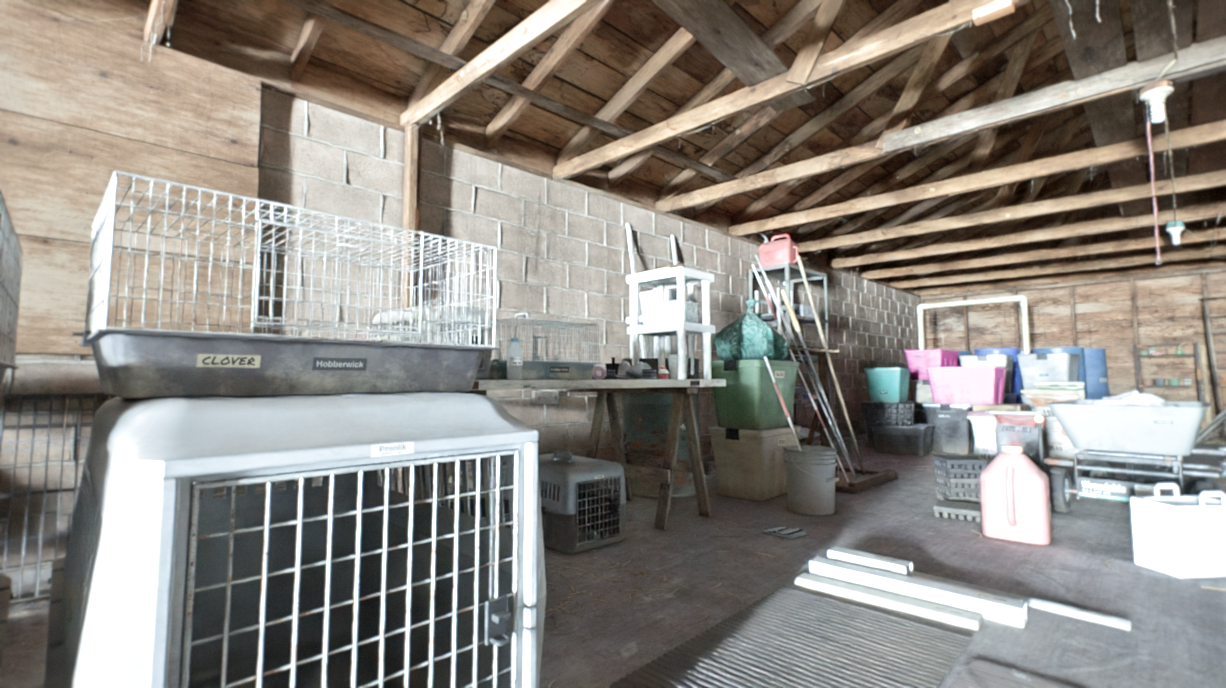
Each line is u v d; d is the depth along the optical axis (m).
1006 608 1.819
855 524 3.051
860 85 4.546
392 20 3.033
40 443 2.242
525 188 4.025
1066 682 1.466
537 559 1.087
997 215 5.384
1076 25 2.593
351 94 3.295
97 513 0.824
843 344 7.776
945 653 1.605
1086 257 8.772
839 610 1.913
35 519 2.222
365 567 1.759
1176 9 2.481
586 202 4.442
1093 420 3.197
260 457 0.757
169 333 0.975
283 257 2.894
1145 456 3.082
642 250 4.895
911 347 9.832
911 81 3.682
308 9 2.527
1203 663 1.566
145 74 2.498
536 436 1.076
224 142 2.693
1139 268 8.259
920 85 3.642
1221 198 7.775
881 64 4.409
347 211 3.134
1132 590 2.102
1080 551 2.574
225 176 2.688
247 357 1.078
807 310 6.143
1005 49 4.437
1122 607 1.946
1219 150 4.012
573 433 4.216
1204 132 3.589
